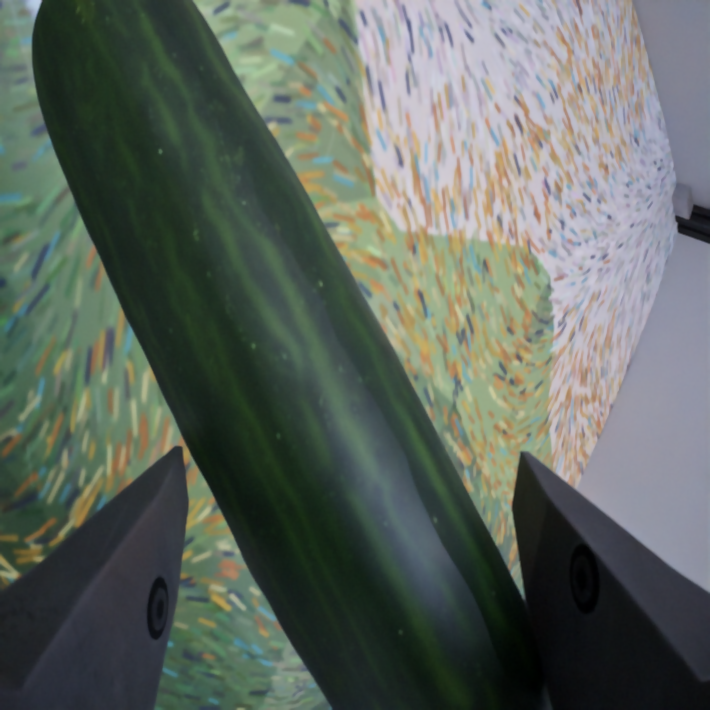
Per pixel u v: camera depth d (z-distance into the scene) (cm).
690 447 60.8
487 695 7.7
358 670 7.9
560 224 53.5
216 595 38.0
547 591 8.5
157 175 7.7
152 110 7.6
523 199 49.0
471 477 53.3
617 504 64.2
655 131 63.9
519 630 8.4
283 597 8.4
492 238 47.5
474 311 48.1
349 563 7.6
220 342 7.8
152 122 7.6
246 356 7.7
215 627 38.5
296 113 33.7
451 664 7.6
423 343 45.1
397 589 7.6
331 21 33.5
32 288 26.0
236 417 7.9
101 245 8.7
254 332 7.7
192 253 7.8
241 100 8.5
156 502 8.1
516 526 10.0
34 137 24.1
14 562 27.7
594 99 53.3
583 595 7.3
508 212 48.1
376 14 35.4
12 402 26.3
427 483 8.1
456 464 51.3
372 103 36.9
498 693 7.8
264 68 31.6
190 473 34.7
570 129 51.5
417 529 7.8
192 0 8.8
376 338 8.5
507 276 49.9
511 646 8.1
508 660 8.0
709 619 5.5
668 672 5.3
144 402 31.7
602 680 6.7
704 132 60.3
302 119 34.1
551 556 8.4
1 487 26.5
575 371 61.6
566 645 7.8
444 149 41.9
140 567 7.5
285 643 43.2
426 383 46.3
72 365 28.4
